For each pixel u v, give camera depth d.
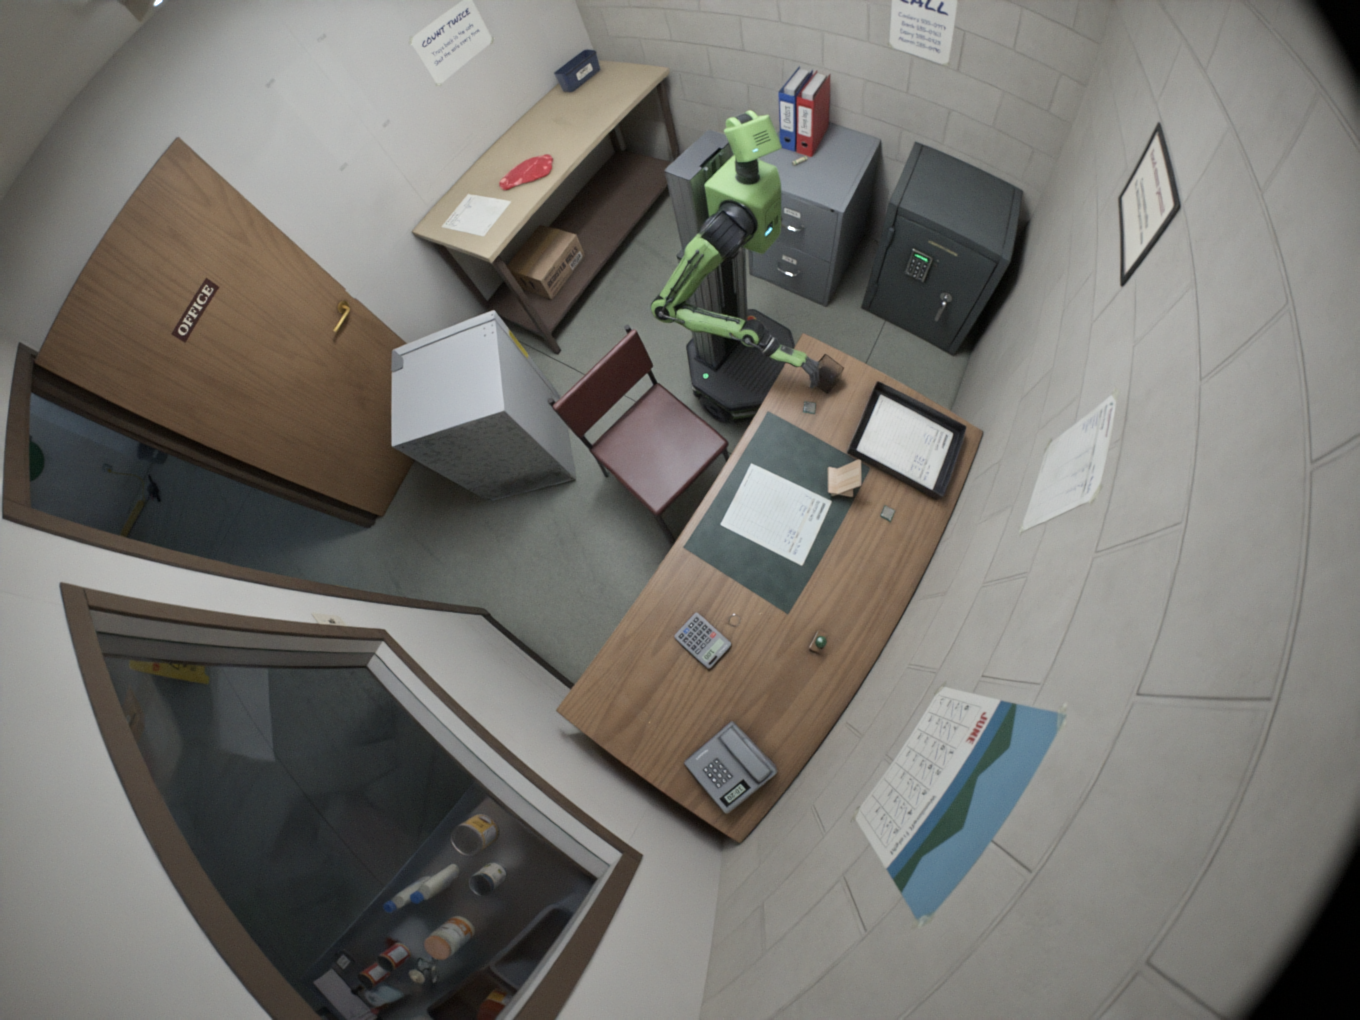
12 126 0.330
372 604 1.597
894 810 0.591
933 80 1.329
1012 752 0.406
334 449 2.307
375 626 1.455
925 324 2.041
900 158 1.814
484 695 1.502
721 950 0.693
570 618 2.301
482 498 2.646
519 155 2.148
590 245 2.720
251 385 1.785
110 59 0.786
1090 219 0.769
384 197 1.989
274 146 1.467
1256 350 0.168
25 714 0.331
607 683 1.449
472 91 1.983
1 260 0.824
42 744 0.324
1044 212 1.273
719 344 2.056
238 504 3.299
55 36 0.221
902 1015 0.215
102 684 0.487
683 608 1.454
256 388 1.811
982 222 1.453
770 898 0.730
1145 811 0.149
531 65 2.121
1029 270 1.340
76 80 0.568
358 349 2.193
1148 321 0.438
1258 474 0.155
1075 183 0.922
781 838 0.946
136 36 0.806
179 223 1.255
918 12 1.097
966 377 1.946
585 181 2.957
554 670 2.211
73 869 0.229
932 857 0.408
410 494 2.802
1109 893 0.127
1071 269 0.875
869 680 1.184
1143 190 0.458
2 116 0.251
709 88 2.181
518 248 2.843
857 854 0.591
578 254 2.650
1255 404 0.169
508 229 1.981
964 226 1.476
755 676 1.323
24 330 1.001
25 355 0.949
